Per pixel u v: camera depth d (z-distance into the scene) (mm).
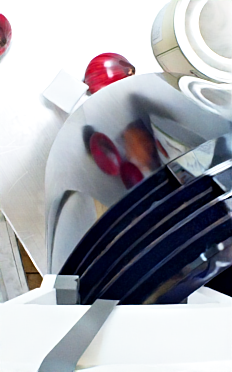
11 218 741
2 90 705
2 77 701
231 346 127
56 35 702
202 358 122
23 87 709
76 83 624
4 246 1506
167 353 125
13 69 702
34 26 694
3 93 706
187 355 124
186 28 578
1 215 1487
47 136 727
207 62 589
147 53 726
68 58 710
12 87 706
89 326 125
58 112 723
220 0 577
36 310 149
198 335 134
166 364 120
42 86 713
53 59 708
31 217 745
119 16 709
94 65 658
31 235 750
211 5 577
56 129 727
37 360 121
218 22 582
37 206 744
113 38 714
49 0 690
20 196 737
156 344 130
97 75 654
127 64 659
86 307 153
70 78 622
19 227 745
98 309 144
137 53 723
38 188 739
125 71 658
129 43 719
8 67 700
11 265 1520
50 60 707
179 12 573
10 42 658
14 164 727
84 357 123
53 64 709
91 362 121
